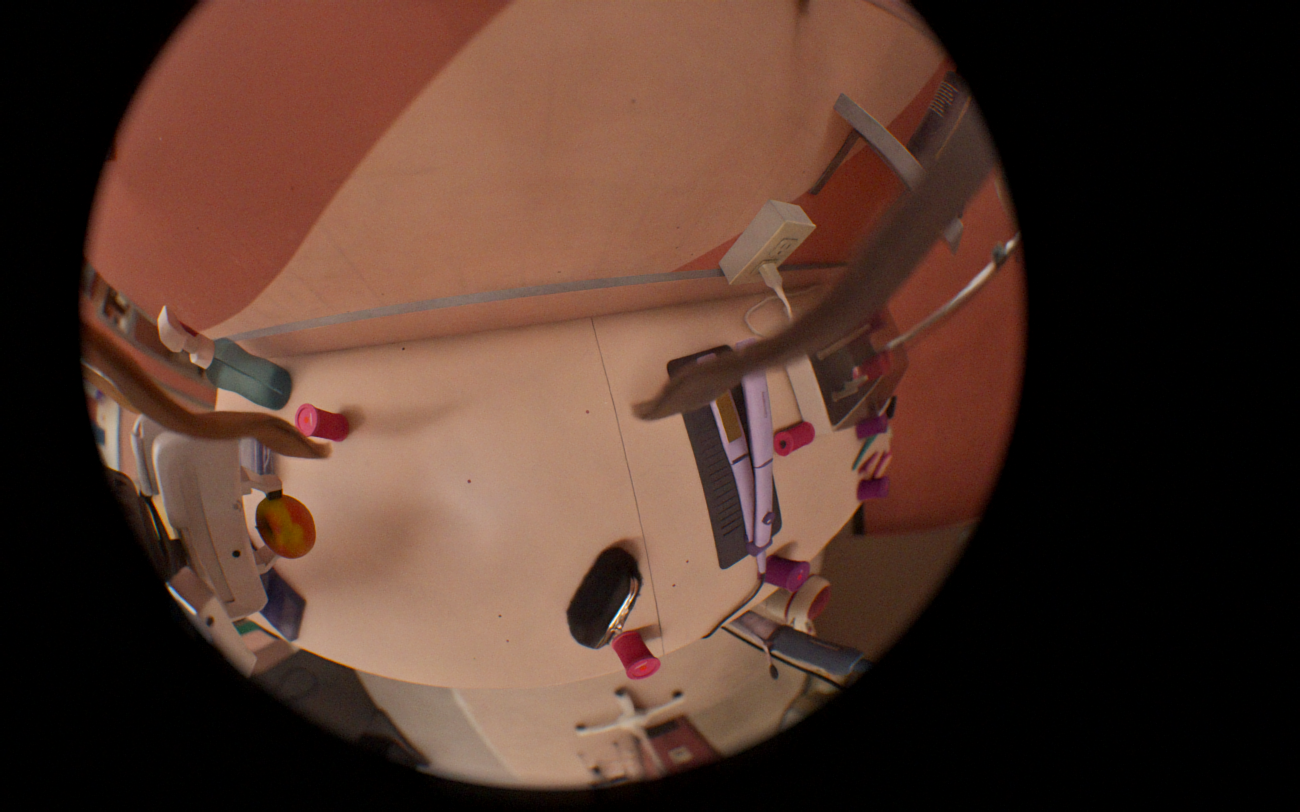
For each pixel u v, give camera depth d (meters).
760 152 0.166
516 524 0.238
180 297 0.124
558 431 0.290
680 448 0.287
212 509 0.052
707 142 0.159
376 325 0.272
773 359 0.067
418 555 0.206
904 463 0.530
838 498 0.235
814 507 0.235
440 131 0.129
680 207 0.221
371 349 0.312
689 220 0.238
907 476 0.474
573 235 0.235
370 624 0.140
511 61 0.101
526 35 0.089
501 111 0.127
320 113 0.090
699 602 0.187
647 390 0.319
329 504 0.212
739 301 0.397
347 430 0.257
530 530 0.236
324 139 0.104
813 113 0.121
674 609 0.185
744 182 0.197
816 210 0.238
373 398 0.284
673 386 0.132
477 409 0.294
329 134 0.103
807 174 0.185
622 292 0.315
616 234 0.243
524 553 0.222
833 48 0.061
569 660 0.149
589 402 0.308
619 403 0.309
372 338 0.296
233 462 0.082
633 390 0.318
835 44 0.057
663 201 0.212
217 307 0.171
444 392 0.299
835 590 0.434
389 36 0.071
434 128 0.126
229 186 0.089
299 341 0.262
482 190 0.175
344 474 0.235
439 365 0.313
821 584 0.133
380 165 0.135
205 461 0.059
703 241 0.273
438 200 0.173
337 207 0.149
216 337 0.213
